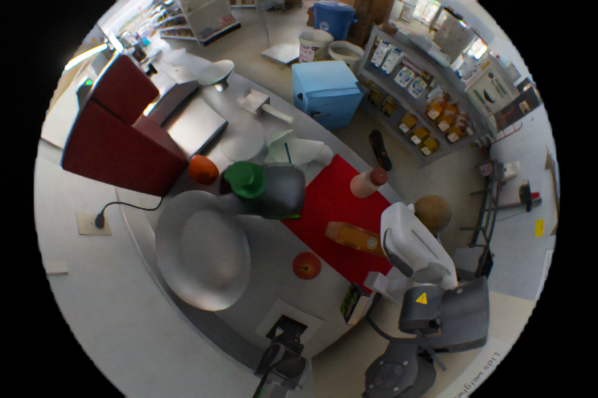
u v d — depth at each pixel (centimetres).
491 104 30.9
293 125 41.7
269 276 35.0
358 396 13.4
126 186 22.0
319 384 24.1
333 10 94.3
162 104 36.6
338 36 137.6
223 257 35.6
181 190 38.7
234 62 159.4
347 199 38.0
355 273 34.9
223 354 21.8
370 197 38.1
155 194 32.7
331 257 35.7
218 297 27.5
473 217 121.2
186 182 39.1
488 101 31.9
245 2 199.2
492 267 61.3
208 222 36.4
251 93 41.7
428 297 10.5
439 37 138.4
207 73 39.4
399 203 17.8
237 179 11.1
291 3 185.6
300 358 18.8
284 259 35.8
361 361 24.9
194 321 24.5
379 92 110.1
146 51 224.4
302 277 29.6
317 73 92.8
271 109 38.5
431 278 14.7
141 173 24.8
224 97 44.2
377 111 127.8
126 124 15.0
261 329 31.4
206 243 36.1
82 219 11.4
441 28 108.1
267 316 32.2
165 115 41.0
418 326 8.9
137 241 27.2
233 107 43.2
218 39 179.4
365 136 136.7
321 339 31.5
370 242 23.9
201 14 114.3
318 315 33.1
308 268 29.9
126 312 11.6
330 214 37.5
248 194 12.3
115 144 14.7
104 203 22.2
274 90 146.8
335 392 18.2
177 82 37.0
